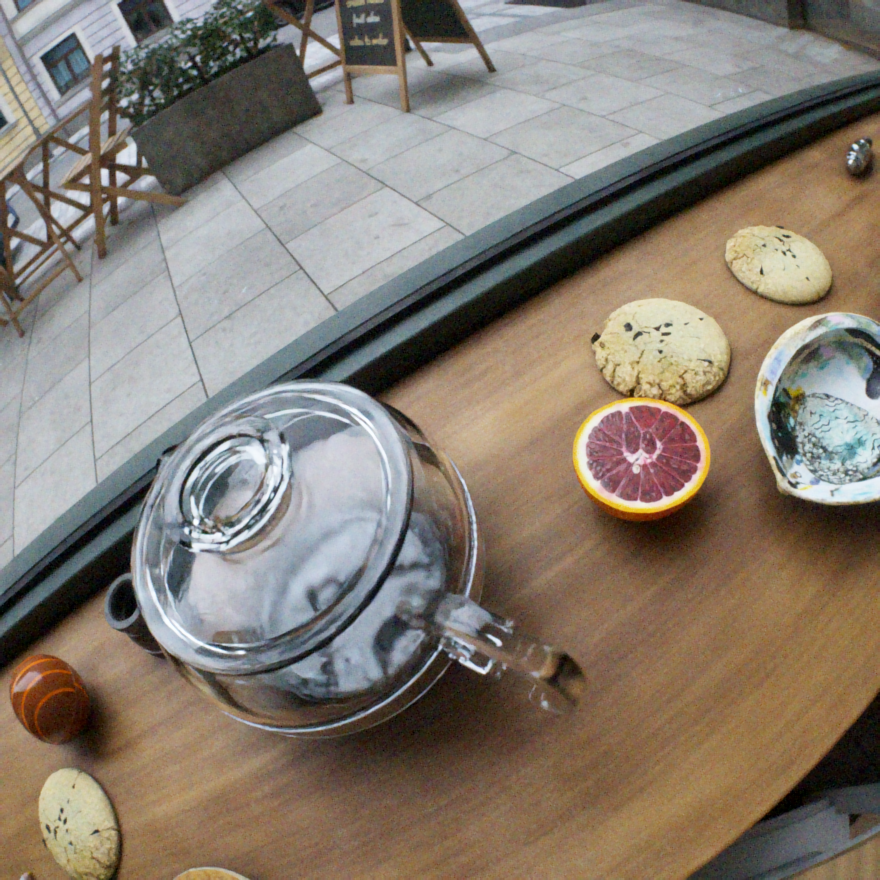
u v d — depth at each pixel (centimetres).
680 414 27.2
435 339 38.0
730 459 28.5
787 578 24.0
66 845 22.4
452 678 26.2
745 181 42.2
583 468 26.7
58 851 22.3
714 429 29.8
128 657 31.4
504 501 31.1
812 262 33.0
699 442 26.1
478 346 38.2
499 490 31.5
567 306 38.2
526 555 28.9
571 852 19.8
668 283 37.1
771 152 42.7
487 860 20.6
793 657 21.7
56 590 33.3
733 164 41.3
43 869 22.5
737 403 30.3
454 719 25.0
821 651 21.3
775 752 19.5
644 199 39.5
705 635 23.9
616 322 34.5
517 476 31.7
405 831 22.2
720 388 31.2
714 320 33.2
